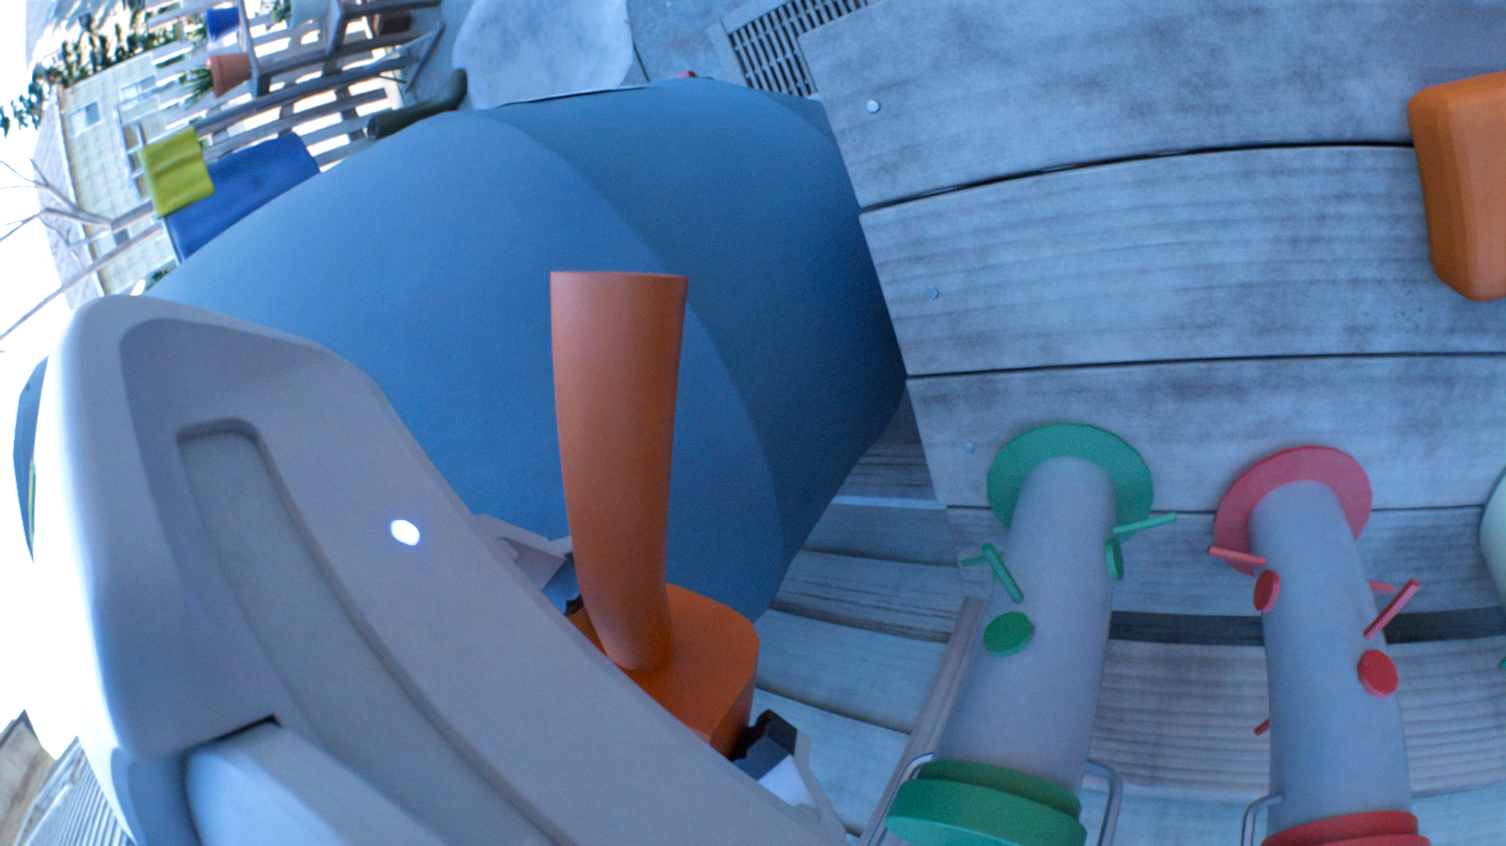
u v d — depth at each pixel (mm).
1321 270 159
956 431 339
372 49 1233
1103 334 249
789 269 334
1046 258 243
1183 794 231
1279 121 136
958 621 417
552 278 80
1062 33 170
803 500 370
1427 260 114
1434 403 139
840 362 383
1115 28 155
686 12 968
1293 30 106
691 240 275
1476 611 183
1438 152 76
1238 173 162
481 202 207
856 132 253
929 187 253
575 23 1098
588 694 67
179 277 132
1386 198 118
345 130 1453
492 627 64
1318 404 190
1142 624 426
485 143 226
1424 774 115
